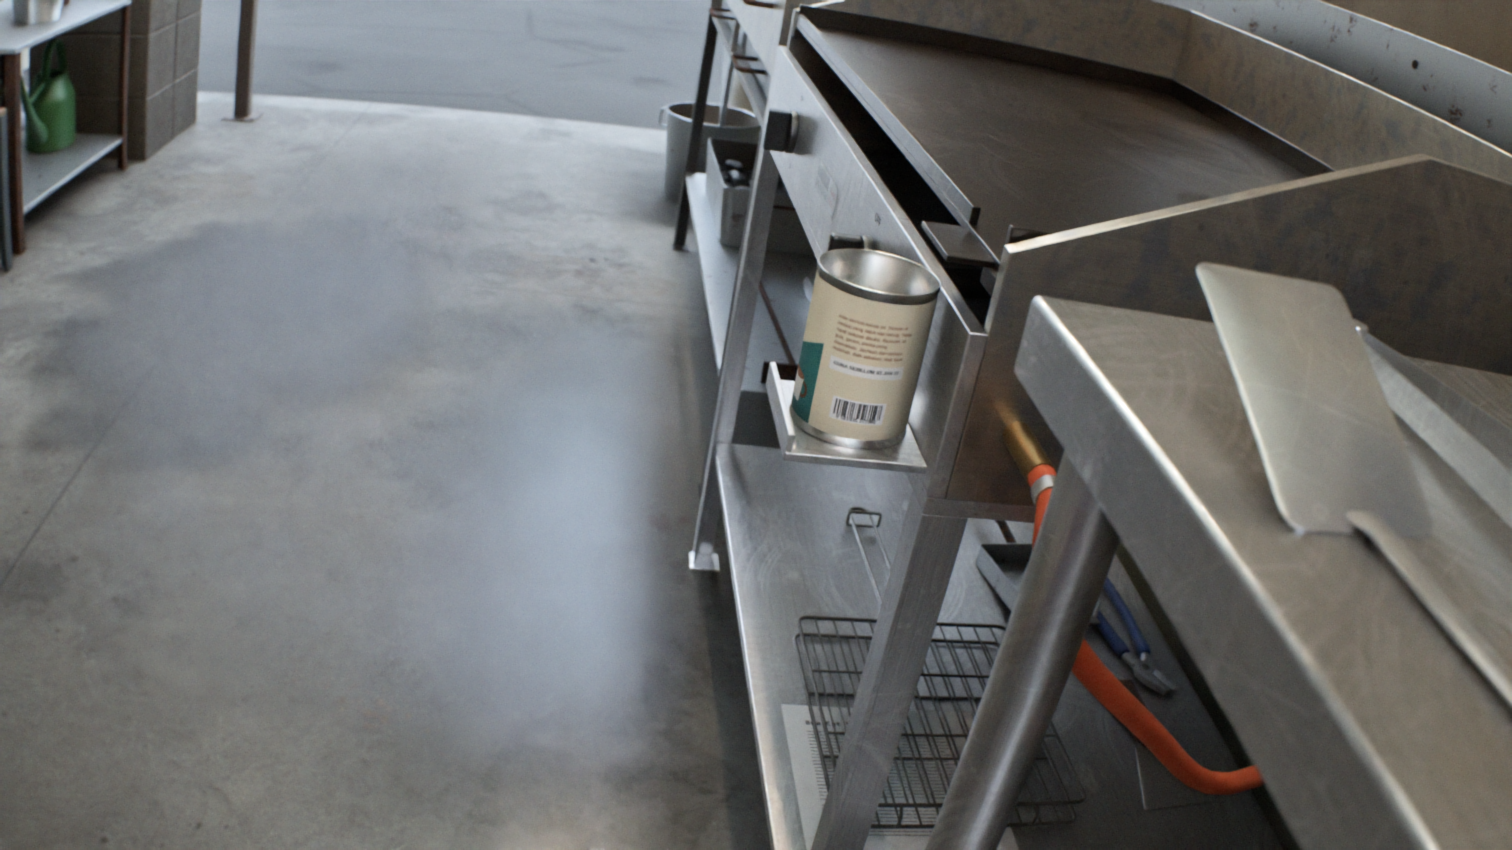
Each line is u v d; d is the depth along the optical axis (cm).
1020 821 111.1
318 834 119.4
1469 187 64.9
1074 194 86.4
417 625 155.6
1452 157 94.7
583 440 208.0
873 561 151.0
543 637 158.0
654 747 142.8
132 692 131.6
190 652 140.7
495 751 136.8
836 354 70.1
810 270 245.4
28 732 120.5
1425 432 44.2
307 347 223.1
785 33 163.8
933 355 73.0
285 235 274.2
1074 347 47.7
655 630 163.6
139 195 286.5
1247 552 34.3
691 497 197.3
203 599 150.7
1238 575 33.5
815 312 70.9
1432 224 65.9
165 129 325.3
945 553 73.5
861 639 135.8
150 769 121.3
